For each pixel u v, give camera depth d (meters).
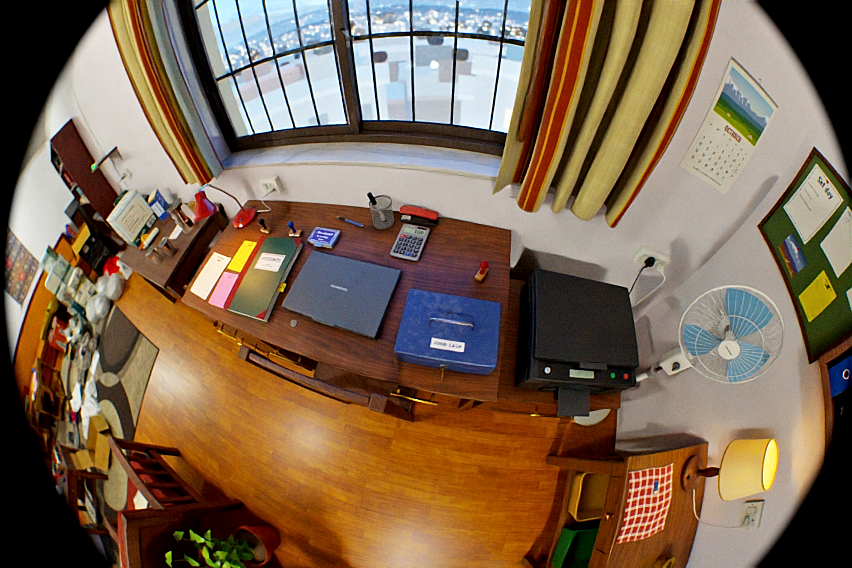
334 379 0.922
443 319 0.613
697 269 0.785
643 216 0.706
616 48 0.253
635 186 0.499
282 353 1.007
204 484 0.855
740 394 0.404
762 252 0.393
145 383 1.117
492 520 0.933
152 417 0.995
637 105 0.331
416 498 1.011
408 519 0.943
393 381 0.648
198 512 0.533
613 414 1.202
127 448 0.504
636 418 1.009
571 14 0.231
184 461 0.899
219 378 1.271
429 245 0.889
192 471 0.879
